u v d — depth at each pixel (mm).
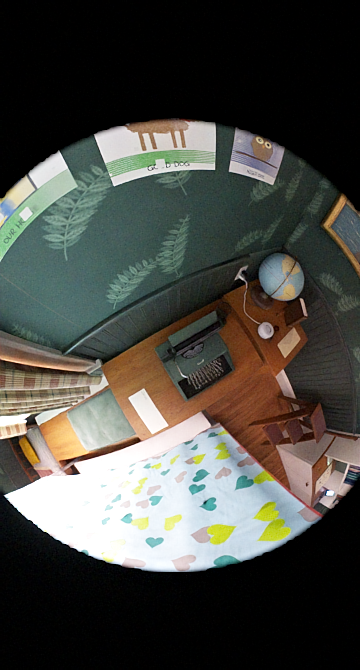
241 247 461
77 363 572
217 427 604
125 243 248
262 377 1391
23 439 714
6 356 210
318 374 747
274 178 109
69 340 426
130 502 246
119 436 838
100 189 103
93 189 95
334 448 374
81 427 842
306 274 532
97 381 635
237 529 64
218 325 670
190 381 703
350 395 394
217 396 708
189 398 680
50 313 274
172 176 126
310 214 235
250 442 1226
